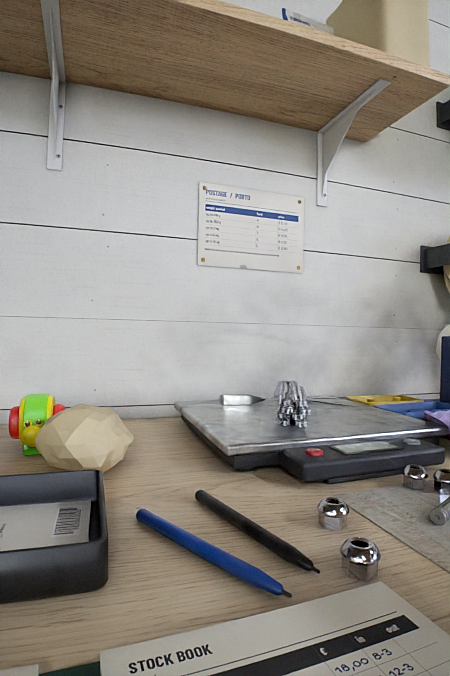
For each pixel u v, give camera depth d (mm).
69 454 365
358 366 820
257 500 348
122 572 236
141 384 677
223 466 437
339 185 800
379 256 834
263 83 630
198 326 708
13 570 200
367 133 780
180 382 699
